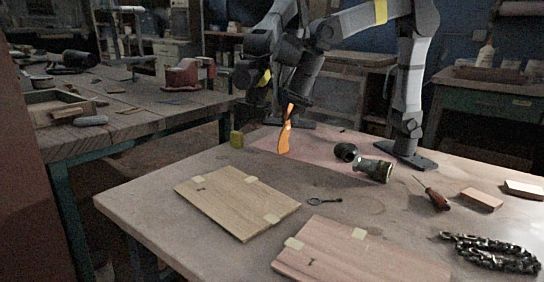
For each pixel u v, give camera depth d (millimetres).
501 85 1815
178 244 526
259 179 749
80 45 6446
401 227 592
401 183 755
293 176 769
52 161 755
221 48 4218
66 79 1468
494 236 578
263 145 947
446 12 2544
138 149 2781
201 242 533
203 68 1436
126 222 579
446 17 2554
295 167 816
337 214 625
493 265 497
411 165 844
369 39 2983
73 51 1704
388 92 2407
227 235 553
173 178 738
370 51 3012
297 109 744
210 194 658
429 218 623
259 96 828
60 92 1057
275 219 584
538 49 2280
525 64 2345
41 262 702
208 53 4075
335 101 2787
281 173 782
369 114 2490
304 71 725
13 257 654
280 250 522
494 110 1883
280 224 588
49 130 840
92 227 1471
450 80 1964
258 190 681
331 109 2609
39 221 675
